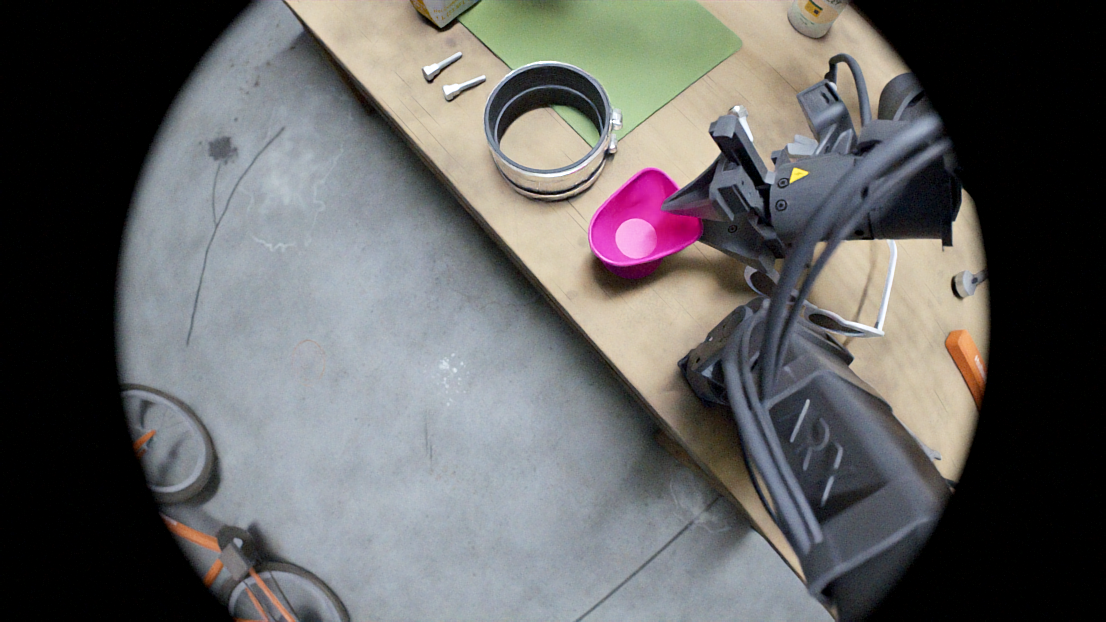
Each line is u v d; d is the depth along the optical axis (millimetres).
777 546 362
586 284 392
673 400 378
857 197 203
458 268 1313
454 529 1214
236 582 923
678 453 986
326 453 1240
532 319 1293
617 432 1251
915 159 97
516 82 363
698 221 316
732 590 1188
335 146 1367
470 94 416
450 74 420
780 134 412
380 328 1289
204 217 1338
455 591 1190
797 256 125
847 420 148
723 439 374
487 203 401
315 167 1357
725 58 419
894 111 193
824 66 424
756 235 298
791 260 128
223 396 1260
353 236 1326
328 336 1285
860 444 135
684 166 406
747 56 424
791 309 151
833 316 335
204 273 1312
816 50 427
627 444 1246
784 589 1186
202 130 1384
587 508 1223
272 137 1374
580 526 1216
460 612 1181
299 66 1412
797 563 359
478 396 1264
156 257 1320
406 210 1337
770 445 149
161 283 1308
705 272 393
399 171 1354
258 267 1314
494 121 373
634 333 386
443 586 1191
